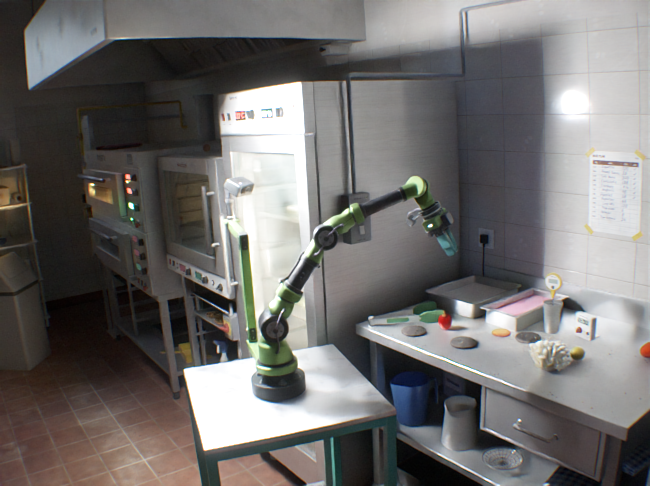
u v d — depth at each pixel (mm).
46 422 3264
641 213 1872
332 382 1825
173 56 4426
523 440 1607
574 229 2113
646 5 1711
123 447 2995
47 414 3364
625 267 1954
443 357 1837
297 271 1724
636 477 1672
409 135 2283
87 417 3331
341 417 1601
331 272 2146
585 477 1673
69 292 5538
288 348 1746
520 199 2303
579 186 2065
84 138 4464
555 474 1723
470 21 2344
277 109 2081
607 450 1395
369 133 2165
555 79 2067
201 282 2963
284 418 1615
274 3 2572
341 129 2089
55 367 4084
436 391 2215
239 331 2704
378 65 2864
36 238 5287
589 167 2016
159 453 2934
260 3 2532
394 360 2400
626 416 1356
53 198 5337
